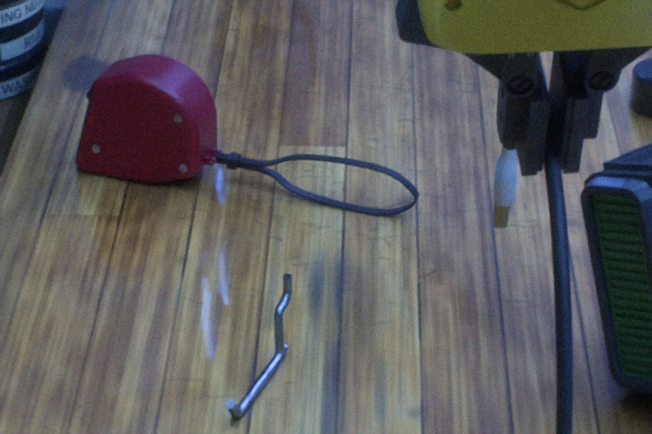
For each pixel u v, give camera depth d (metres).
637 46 0.584
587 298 0.860
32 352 0.816
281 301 0.801
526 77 0.613
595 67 0.610
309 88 1.049
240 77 1.061
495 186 0.734
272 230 0.911
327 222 0.918
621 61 0.609
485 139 0.998
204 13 1.139
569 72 0.624
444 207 0.933
